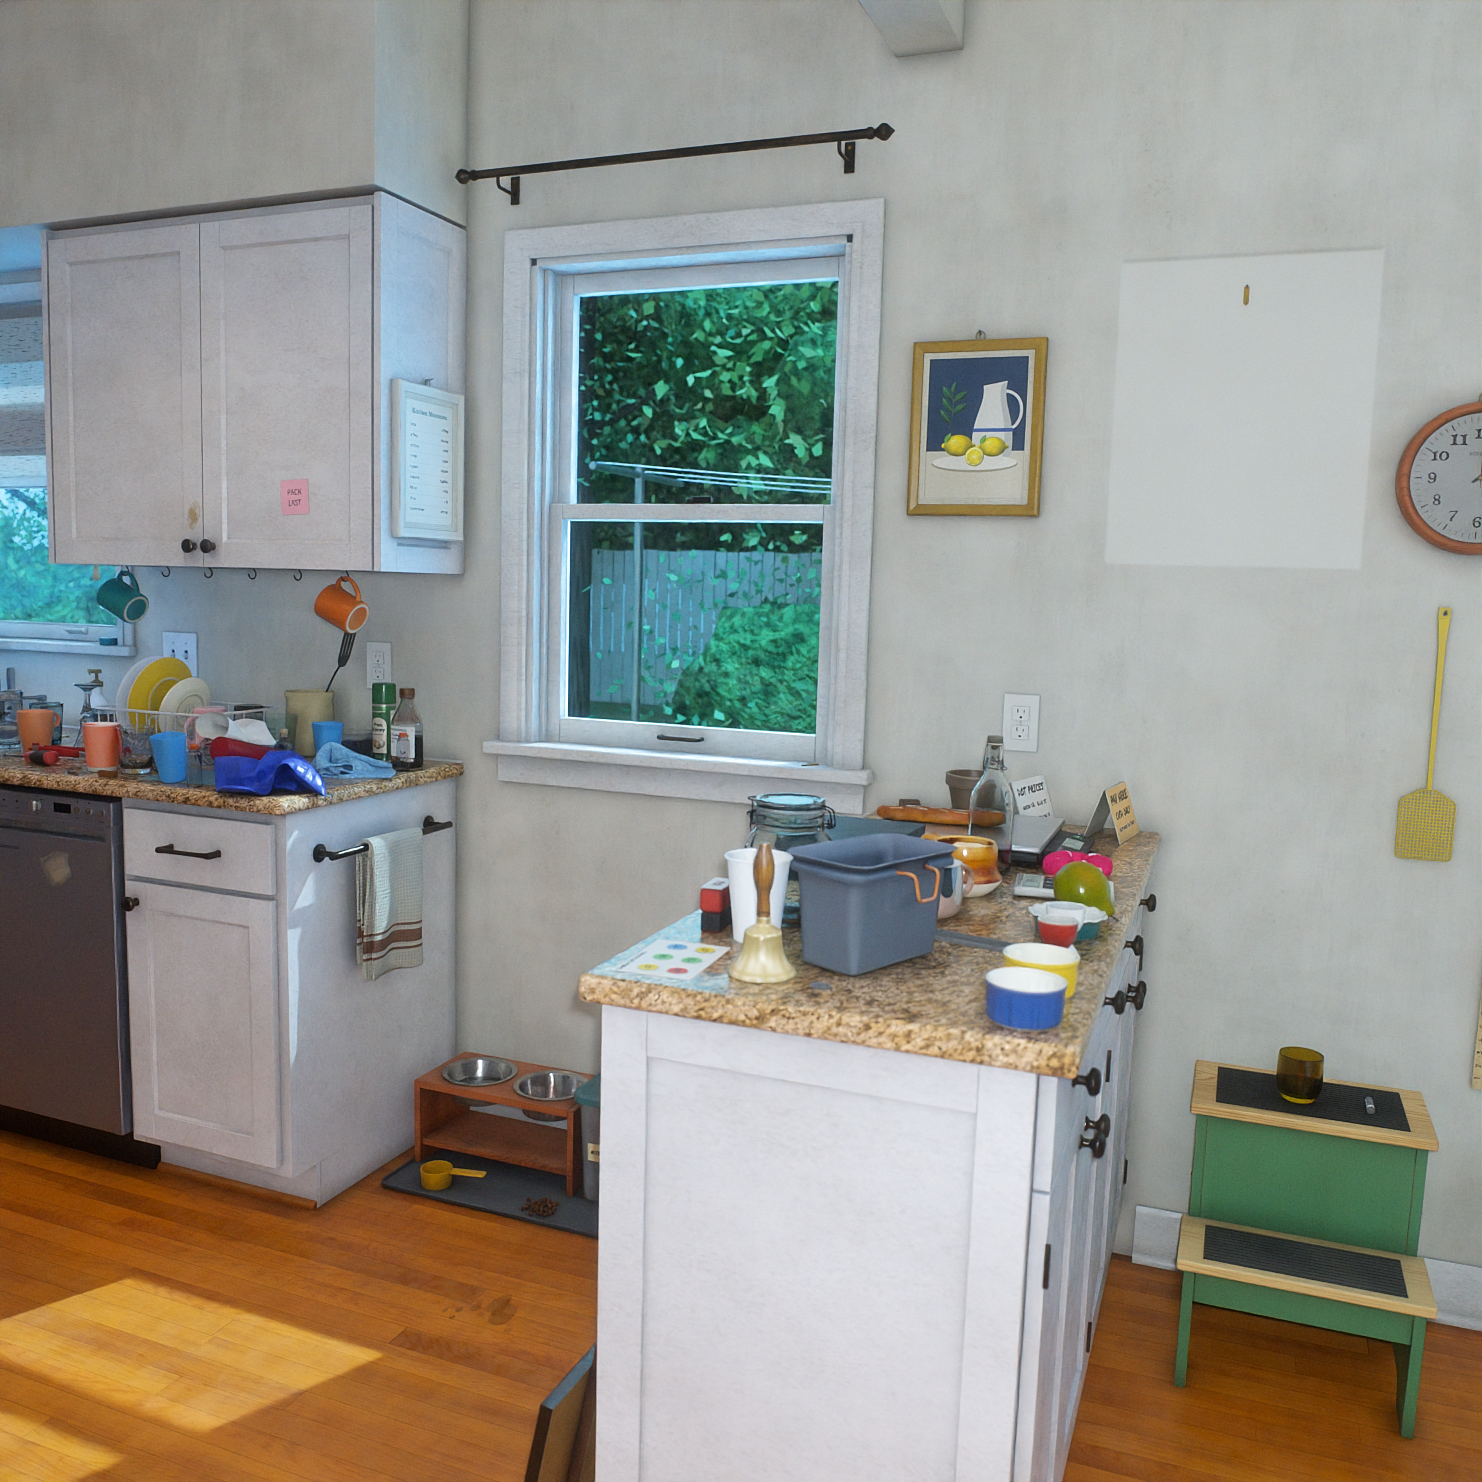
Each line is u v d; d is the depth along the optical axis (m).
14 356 3.490
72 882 2.800
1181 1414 2.136
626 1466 1.586
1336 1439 2.077
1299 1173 2.258
